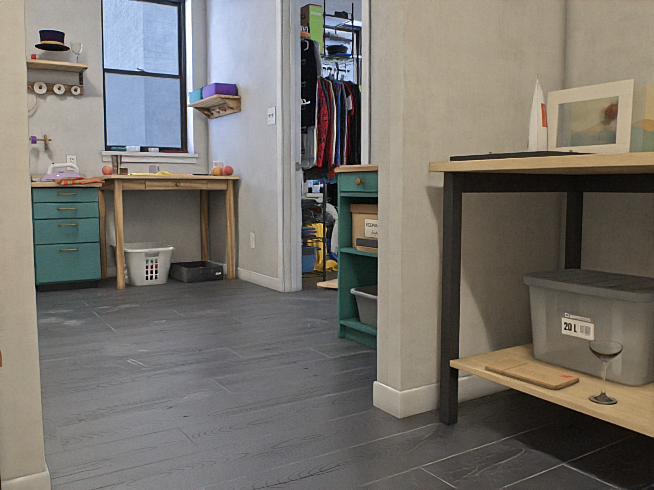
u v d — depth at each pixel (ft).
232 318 10.685
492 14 6.335
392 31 5.855
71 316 10.816
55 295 12.944
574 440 5.462
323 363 7.936
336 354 8.367
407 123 5.828
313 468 4.943
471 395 6.559
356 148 17.858
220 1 15.680
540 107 5.148
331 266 16.575
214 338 9.256
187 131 17.042
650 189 5.953
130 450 5.268
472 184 5.813
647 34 6.164
